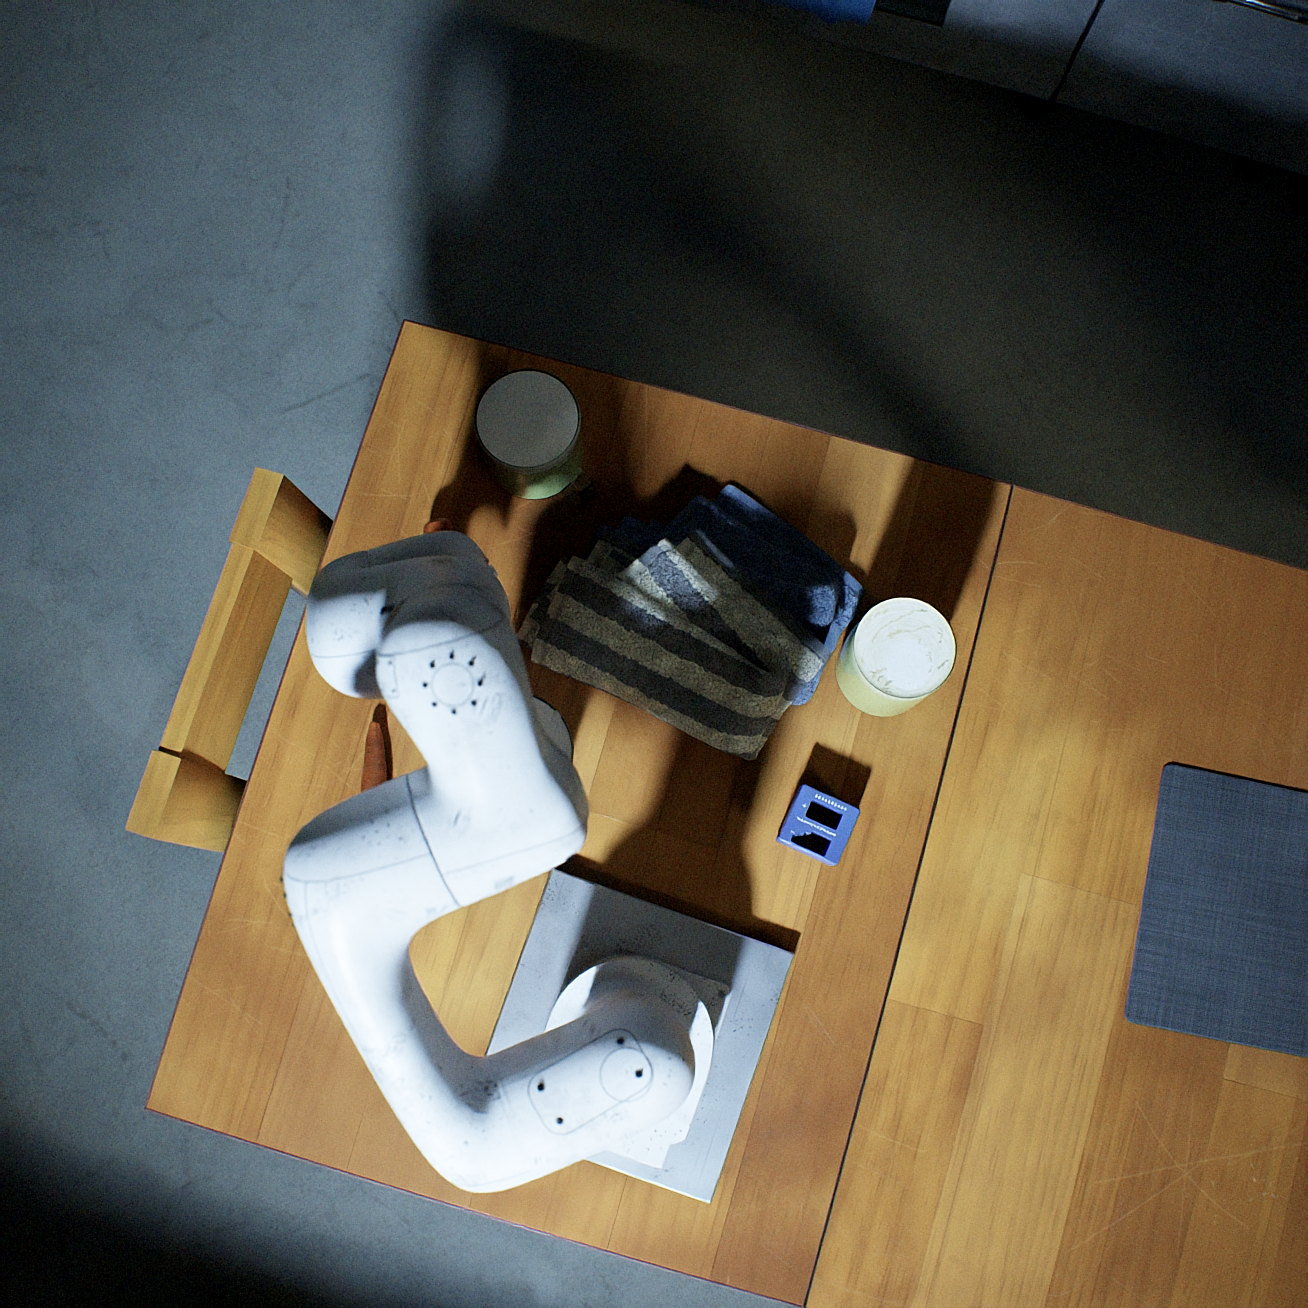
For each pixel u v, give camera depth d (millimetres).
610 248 2076
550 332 2052
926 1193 1110
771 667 1120
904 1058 1129
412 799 767
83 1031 1871
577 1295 1817
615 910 1133
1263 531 2008
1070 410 2037
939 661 1081
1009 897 1152
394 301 2059
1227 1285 1098
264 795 1162
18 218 2081
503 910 1148
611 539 1177
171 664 1961
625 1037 848
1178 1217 1108
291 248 2073
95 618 1972
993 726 1177
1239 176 2108
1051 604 1196
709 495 1211
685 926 1132
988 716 1179
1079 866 1157
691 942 1129
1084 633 1192
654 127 2112
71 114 2113
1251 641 1192
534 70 2128
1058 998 1138
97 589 1979
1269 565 1204
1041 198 2097
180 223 2080
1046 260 2079
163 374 2037
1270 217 2097
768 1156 1115
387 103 2117
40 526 1995
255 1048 1126
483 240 2077
